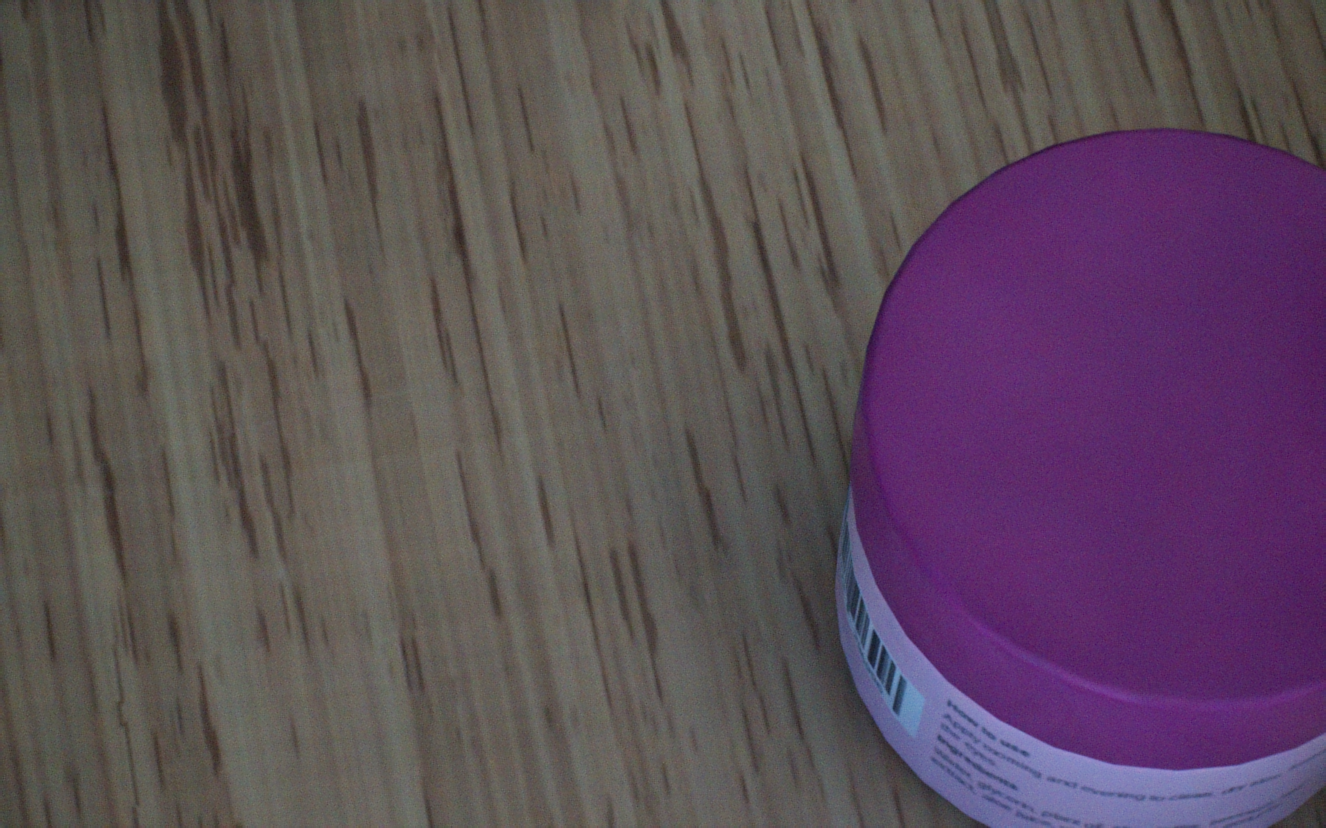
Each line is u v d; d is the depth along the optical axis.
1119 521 0.323
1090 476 0.325
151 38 0.398
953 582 0.320
